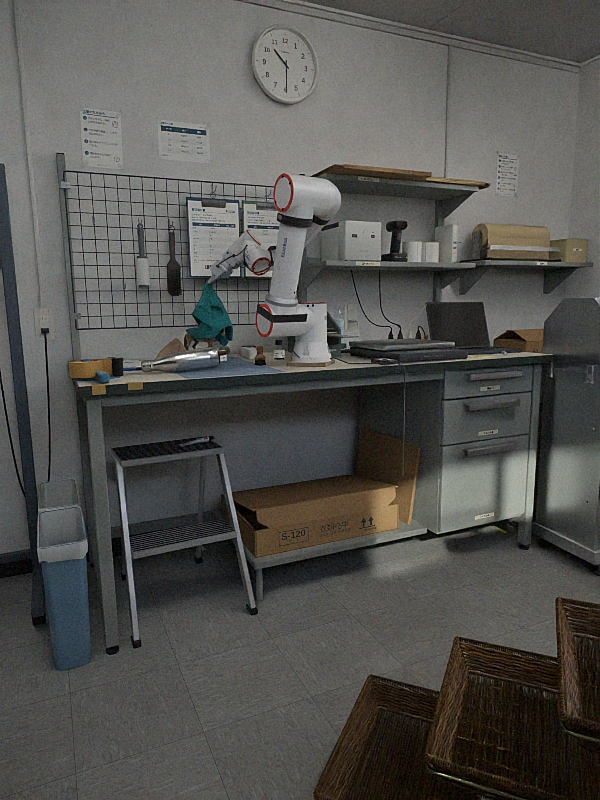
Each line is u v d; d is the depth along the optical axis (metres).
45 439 2.319
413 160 2.828
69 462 2.372
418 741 1.314
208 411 2.588
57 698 1.609
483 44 2.878
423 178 2.456
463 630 1.915
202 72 2.353
